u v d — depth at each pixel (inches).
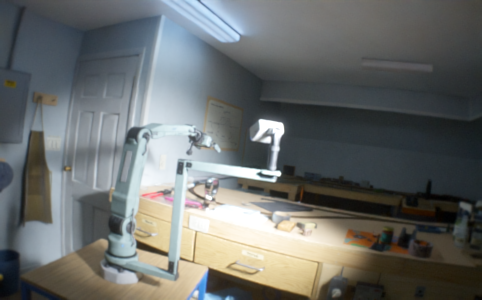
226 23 82.24
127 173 41.18
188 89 96.45
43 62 83.26
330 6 62.30
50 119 89.52
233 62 121.84
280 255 51.24
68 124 95.20
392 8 56.21
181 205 38.46
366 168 158.14
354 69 108.50
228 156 128.27
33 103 82.37
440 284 39.50
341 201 163.87
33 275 33.52
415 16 56.69
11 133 73.09
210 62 106.14
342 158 164.15
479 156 131.06
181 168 38.36
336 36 79.70
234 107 127.24
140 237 65.16
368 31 71.56
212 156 116.01
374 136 157.83
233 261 55.03
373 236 54.46
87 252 46.65
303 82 143.28
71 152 94.38
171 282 42.68
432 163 142.30
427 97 118.01
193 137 56.19
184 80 93.82
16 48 71.51
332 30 75.99
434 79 97.97
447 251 45.53
